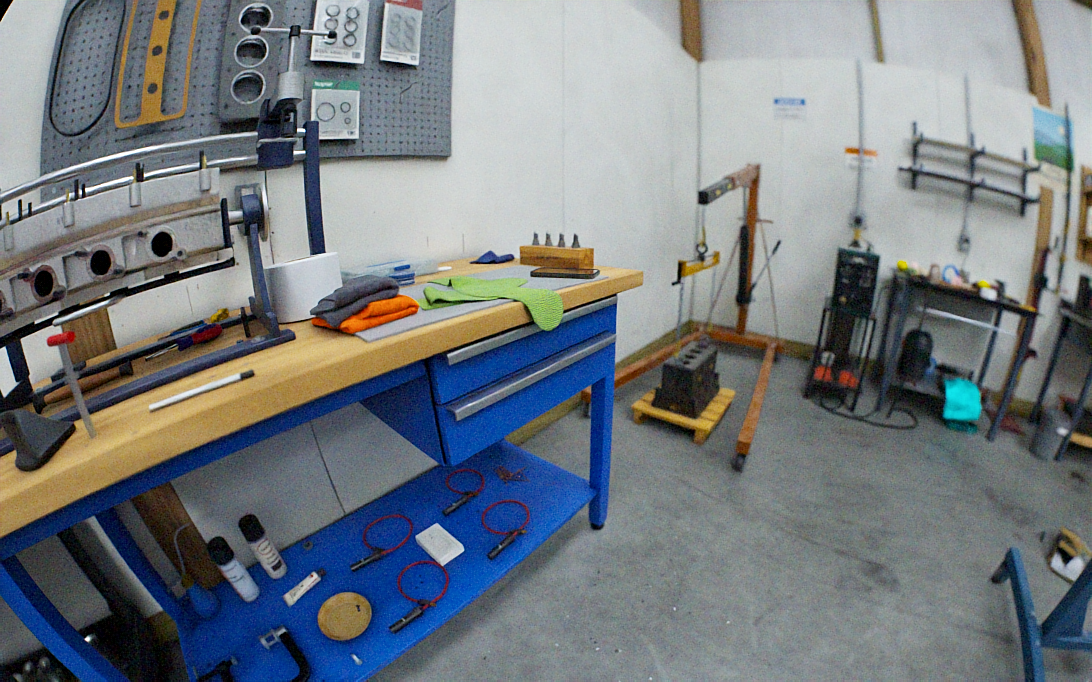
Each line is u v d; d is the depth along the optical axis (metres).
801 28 1.990
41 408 0.193
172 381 0.341
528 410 0.805
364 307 0.524
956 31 1.220
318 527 1.018
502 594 1.025
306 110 0.724
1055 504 0.856
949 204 1.741
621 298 2.267
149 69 0.333
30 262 0.129
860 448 1.640
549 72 1.384
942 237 1.847
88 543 0.367
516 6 1.135
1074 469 0.984
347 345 0.469
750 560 1.112
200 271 0.400
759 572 1.058
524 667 0.796
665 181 2.423
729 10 2.245
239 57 0.520
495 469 1.316
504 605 0.987
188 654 0.441
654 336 2.769
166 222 0.299
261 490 0.849
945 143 1.499
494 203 1.362
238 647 0.518
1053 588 0.516
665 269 2.688
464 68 1.078
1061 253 1.198
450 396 0.629
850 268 1.806
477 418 0.690
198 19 0.381
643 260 2.391
